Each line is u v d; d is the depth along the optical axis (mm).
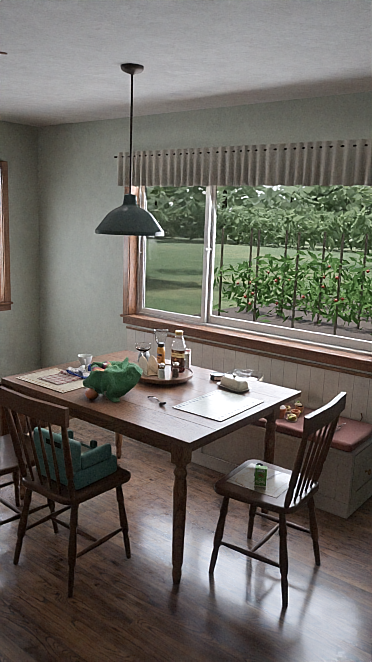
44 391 3007
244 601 2575
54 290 5412
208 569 2799
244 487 2675
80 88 3552
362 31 2298
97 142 4800
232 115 3952
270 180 3757
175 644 2303
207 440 2502
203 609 2513
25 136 5172
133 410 2765
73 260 5186
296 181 3627
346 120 3462
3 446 3043
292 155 3638
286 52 2626
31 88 3603
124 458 4029
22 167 5196
